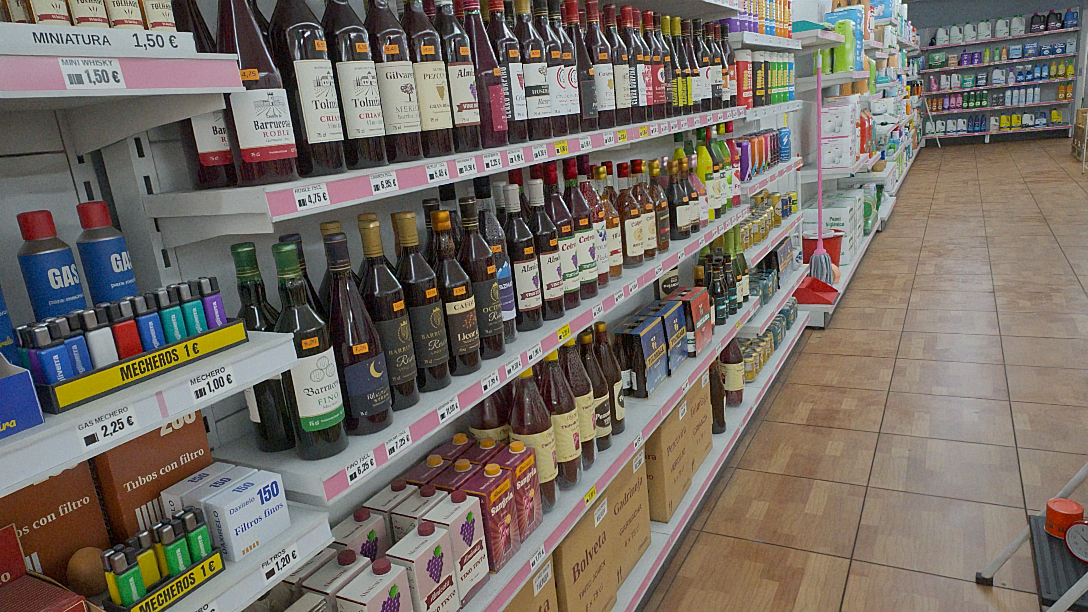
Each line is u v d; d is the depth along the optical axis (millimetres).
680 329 2318
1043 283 4661
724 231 2633
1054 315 4063
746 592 2082
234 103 911
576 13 1692
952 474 2579
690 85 2343
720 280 2682
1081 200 7173
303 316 993
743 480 2681
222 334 871
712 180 2579
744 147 3009
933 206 7719
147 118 916
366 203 1373
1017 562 2095
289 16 963
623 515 1930
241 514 894
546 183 1624
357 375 1071
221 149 974
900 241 6265
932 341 3865
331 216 1297
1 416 666
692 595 2093
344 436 1050
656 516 2213
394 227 1309
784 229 3584
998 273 4991
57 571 872
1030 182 8555
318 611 976
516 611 1459
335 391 1030
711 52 2602
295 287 988
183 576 831
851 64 4748
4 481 650
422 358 1228
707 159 2557
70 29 701
